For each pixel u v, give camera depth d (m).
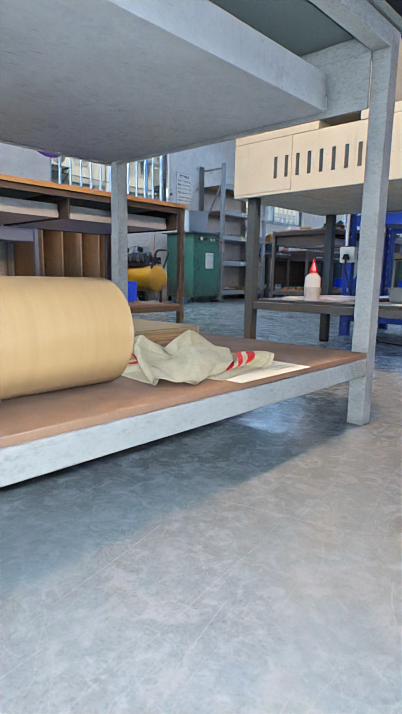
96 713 0.375
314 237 5.153
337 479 0.821
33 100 1.039
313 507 0.719
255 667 0.422
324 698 0.392
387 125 1.018
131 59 0.833
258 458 0.910
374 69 1.014
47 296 0.615
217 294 6.675
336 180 1.752
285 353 1.067
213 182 7.315
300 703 0.387
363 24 0.903
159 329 1.121
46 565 0.564
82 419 0.558
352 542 0.625
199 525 0.661
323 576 0.553
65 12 0.687
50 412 0.581
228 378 0.785
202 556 0.588
